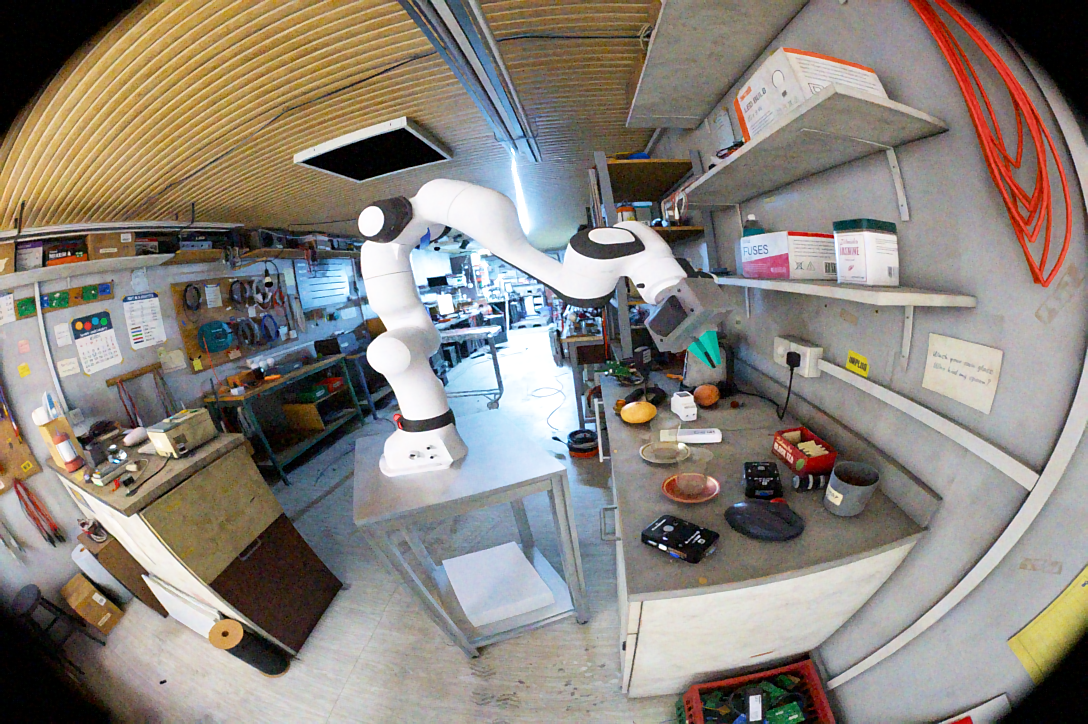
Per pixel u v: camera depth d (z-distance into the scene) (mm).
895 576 382
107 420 1117
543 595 992
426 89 908
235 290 2251
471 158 1828
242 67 412
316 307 3363
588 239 519
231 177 1160
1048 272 136
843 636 448
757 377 1061
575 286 594
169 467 702
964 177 206
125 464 650
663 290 527
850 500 429
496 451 882
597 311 3723
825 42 257
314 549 1479
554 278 637
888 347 484
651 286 531
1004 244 191
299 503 1920
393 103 966
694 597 400
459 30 469
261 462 2147
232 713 356
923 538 348
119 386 1207
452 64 639
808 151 416
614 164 1189
